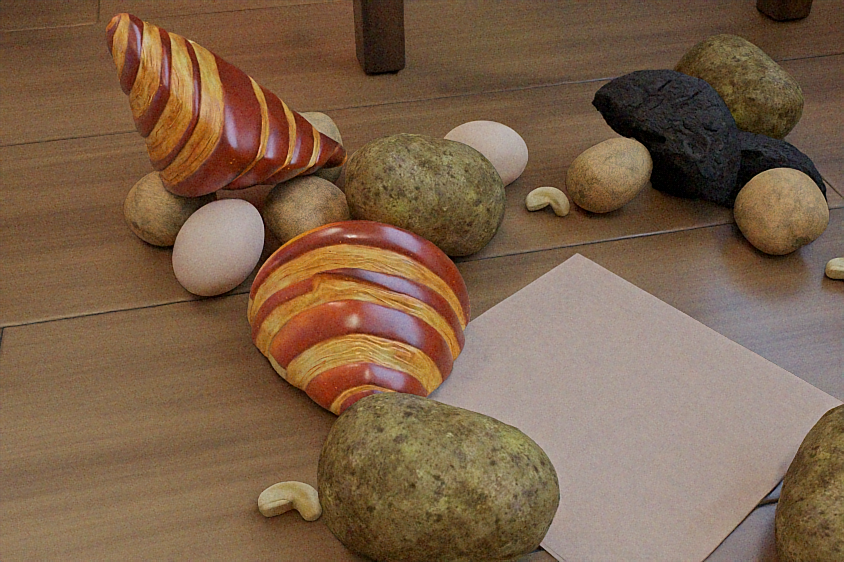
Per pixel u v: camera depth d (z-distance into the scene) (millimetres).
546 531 356
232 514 394
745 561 376
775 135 600
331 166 540
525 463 348
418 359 428
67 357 468
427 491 339
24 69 717
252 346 475
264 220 561
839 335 482
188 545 382
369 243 432
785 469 410
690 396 445
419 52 742
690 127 535
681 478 406
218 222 482
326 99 680
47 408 441
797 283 515
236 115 472
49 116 660
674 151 536
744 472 409
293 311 432
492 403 441
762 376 456
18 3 817
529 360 463
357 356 421
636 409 438
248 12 803
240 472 411
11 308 497
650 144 561
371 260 433
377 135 640
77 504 398
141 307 500
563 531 385
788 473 370
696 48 628
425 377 431
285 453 420
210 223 482
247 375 458
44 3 817
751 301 503
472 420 357
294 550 380
